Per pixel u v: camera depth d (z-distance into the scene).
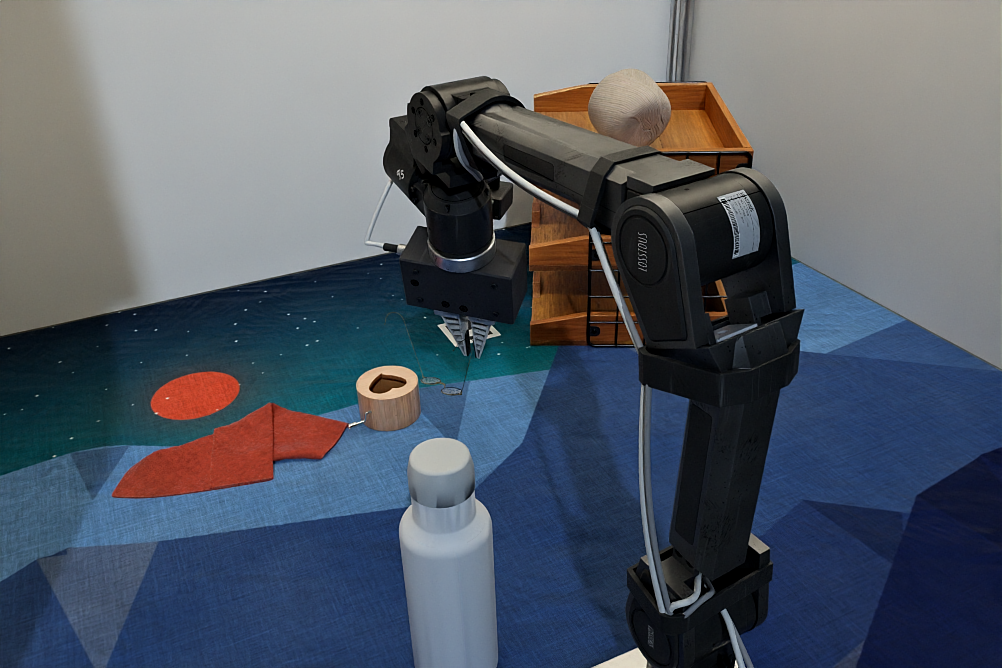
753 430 0.513
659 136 1.241
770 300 0.515
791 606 0.796
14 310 1.270
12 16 1.110
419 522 0.652
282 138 1.328
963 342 1.169
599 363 1.166
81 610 0.816
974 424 1.026
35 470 1.001
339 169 1.390
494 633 0.721
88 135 1.209
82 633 0.792
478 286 0.788
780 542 0.867
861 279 1.308
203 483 0.968
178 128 1.257
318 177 1.381
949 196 1.134
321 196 1.397
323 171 1.380
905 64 1.147
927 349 1.173
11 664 0.764
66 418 1.090
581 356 1.183
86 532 0.908
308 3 1.258
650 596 0.582
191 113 1.255
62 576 0.854
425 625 0.687
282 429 1.046
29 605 0.823
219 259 1.370
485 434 1.036
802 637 0.765
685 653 0.581
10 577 0.855
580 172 0.547
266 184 1.349
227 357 1.207
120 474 0.990
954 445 0.992
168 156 1.268
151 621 0.802
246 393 1.127
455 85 0.683
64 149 1.204
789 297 0.509
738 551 0.573
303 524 0.909
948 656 0.743
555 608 0.801
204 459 0.993
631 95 1.120
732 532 0.557
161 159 1.266
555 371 1.152
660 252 0.474
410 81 1.376
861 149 1.248
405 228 1.488
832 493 0.928
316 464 0.995
